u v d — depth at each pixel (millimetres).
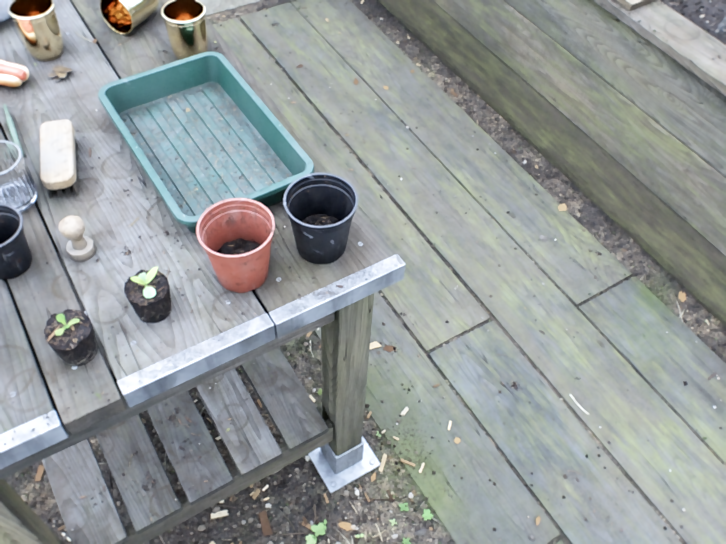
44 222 1193
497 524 1670
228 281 1038
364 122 2517
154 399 1091
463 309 2040
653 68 1902
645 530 1676
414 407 1846
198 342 1007
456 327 2002
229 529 1637
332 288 1074
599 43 2030
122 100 1285
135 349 996
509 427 1822
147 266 1086
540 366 1936
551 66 2236
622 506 1709
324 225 1115
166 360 987
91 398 947
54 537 1313
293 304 1053
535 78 2323
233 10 2914
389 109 2566
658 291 2115
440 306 2044
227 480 1440
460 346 1966
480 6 2420
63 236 1048
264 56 2724
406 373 1906
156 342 1004
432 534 1652
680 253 2078
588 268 2155
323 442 1574
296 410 1541
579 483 1739
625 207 2200
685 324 2049
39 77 1349
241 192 1183
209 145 1253
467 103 2613
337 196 1096
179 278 1074
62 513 1386
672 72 1854
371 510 1678
